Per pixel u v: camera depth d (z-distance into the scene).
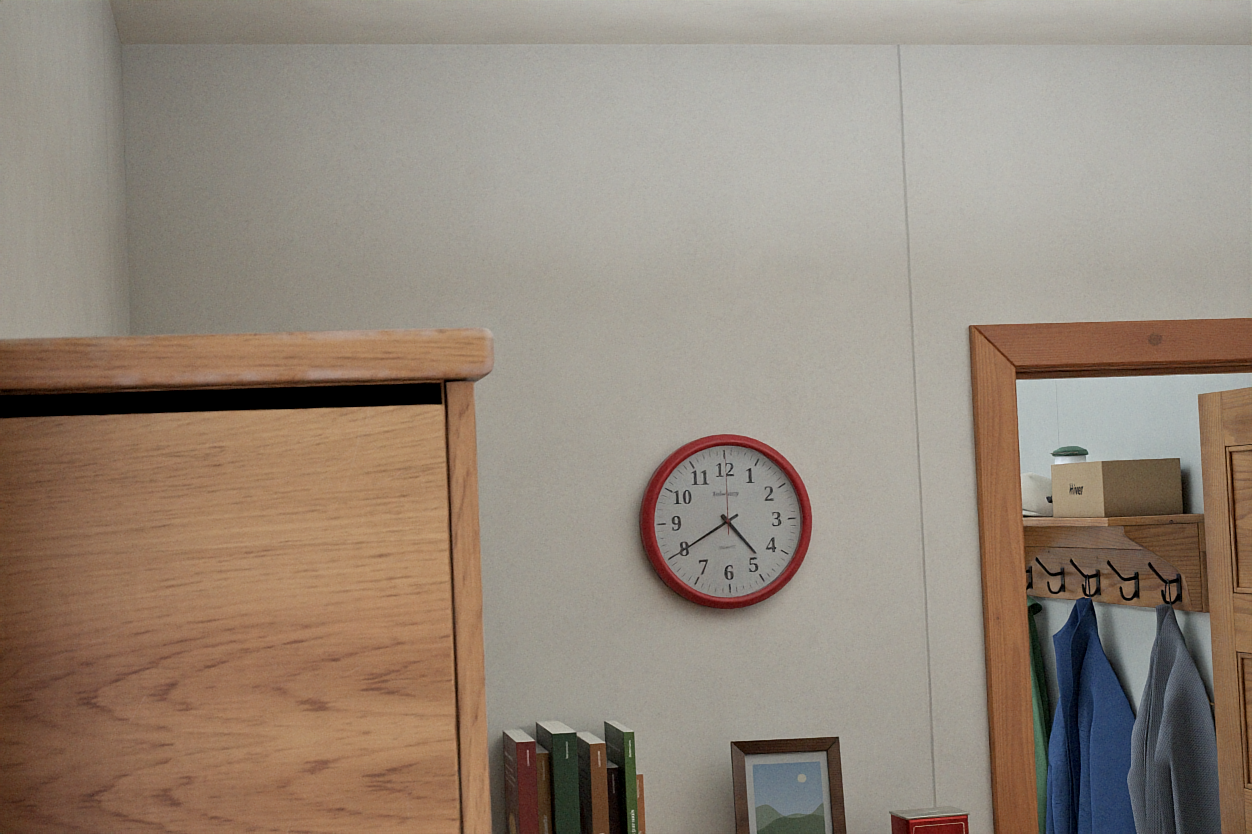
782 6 2.949
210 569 1.204
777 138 3.183
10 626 1.182
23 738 1.179
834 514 3.166
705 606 3.122
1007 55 3.259
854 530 3.171
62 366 1.175
